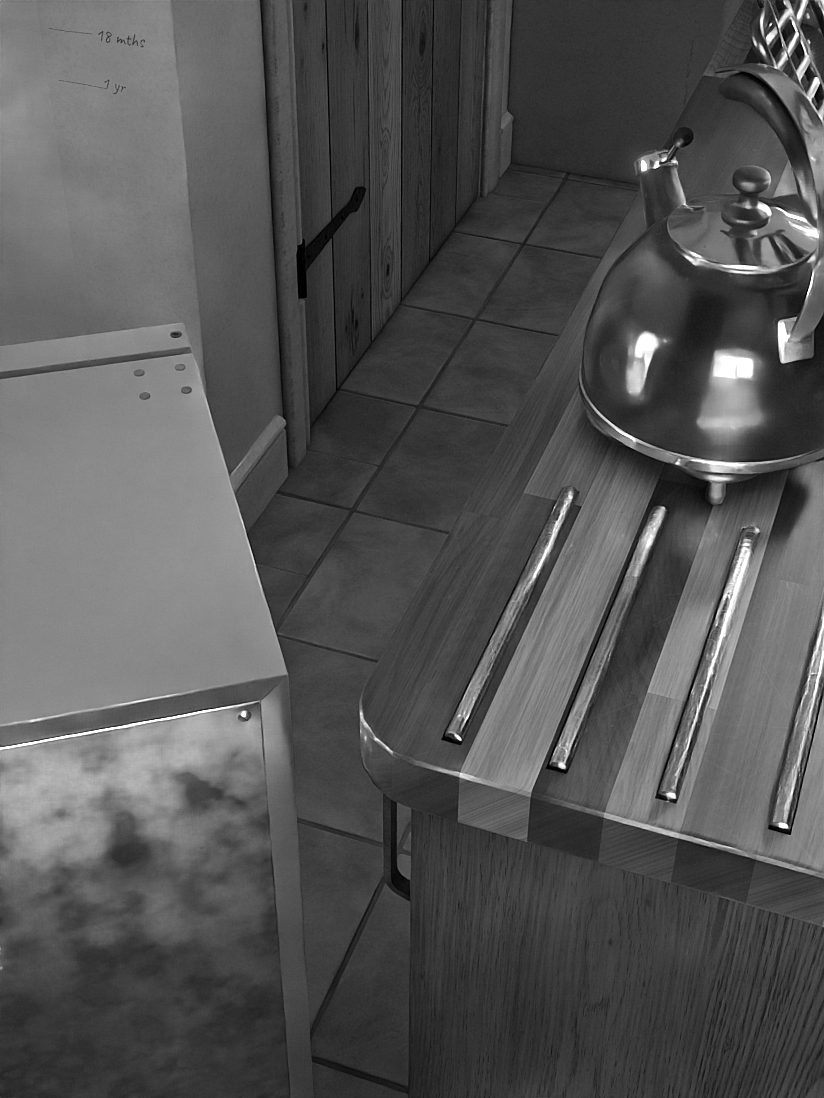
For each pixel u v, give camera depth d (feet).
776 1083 3.325
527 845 3.139
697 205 3.508
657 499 3.540
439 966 3.498
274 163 7.468
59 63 6.572
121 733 3.336
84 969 3.793
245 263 7.481
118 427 4.053
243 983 3.993
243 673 3.355
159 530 3.728
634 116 10.938
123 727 3.327
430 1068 3.766
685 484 3.583
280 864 3.740
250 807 3.587
